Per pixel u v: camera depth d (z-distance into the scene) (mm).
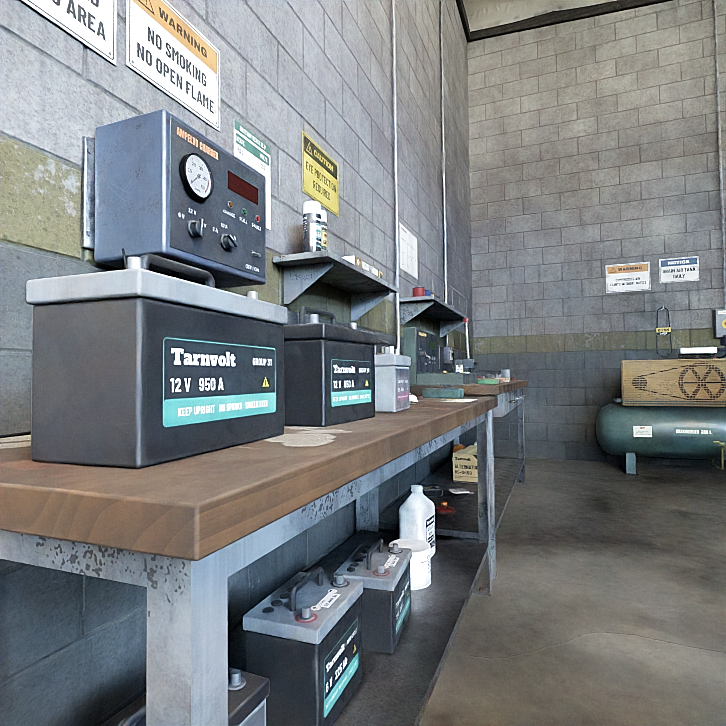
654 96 5245
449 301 4661
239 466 535
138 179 1023
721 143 5009
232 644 1383
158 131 1006
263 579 1666
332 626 1050
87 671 1045
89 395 546
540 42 5694
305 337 954
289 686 1009
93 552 478
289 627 1008
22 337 936
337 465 615
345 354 1024
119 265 1098
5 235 911
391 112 3117
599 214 5412
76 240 1045
